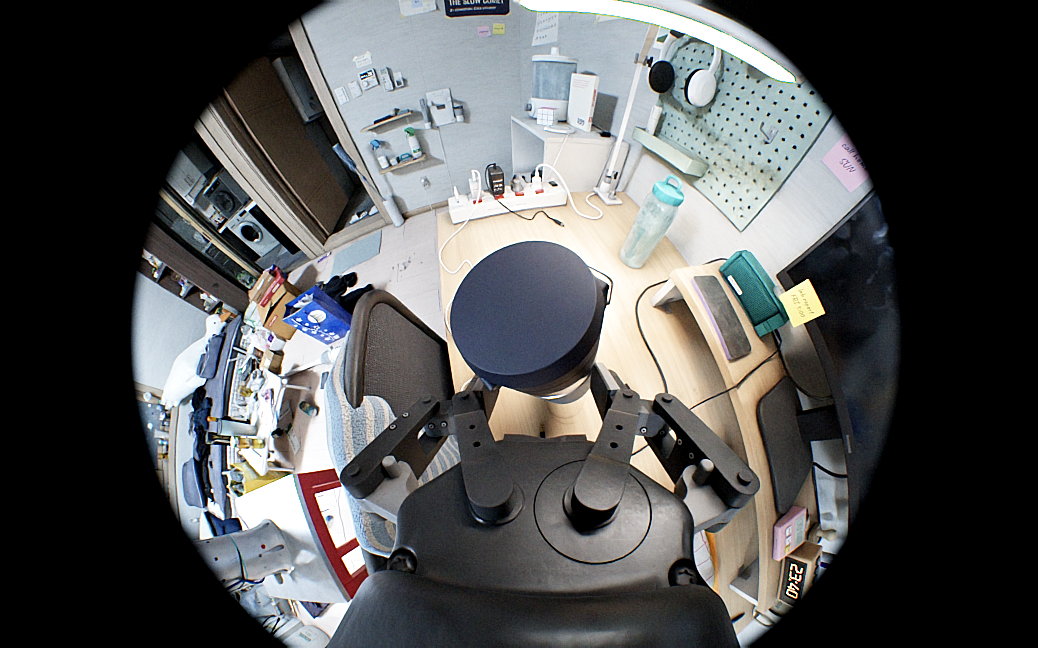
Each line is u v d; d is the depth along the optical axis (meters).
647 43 0.087
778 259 0.198
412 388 0.273
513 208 0.482
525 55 0.610
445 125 1.032
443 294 0.393
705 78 0.116
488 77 0.772
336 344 1.147
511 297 0.085
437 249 1.444
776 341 0.221
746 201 0.214
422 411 0.084
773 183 0.146
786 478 0.121
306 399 0.985
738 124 0.143
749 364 0.213
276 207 0.908
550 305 0.077
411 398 0.264
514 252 0.094
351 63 0.387
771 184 0.151
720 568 0.145
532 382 0.075
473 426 0.068
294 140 0.795
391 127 0.902
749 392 0.196
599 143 0.434
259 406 0.689
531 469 0.055
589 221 0.480
